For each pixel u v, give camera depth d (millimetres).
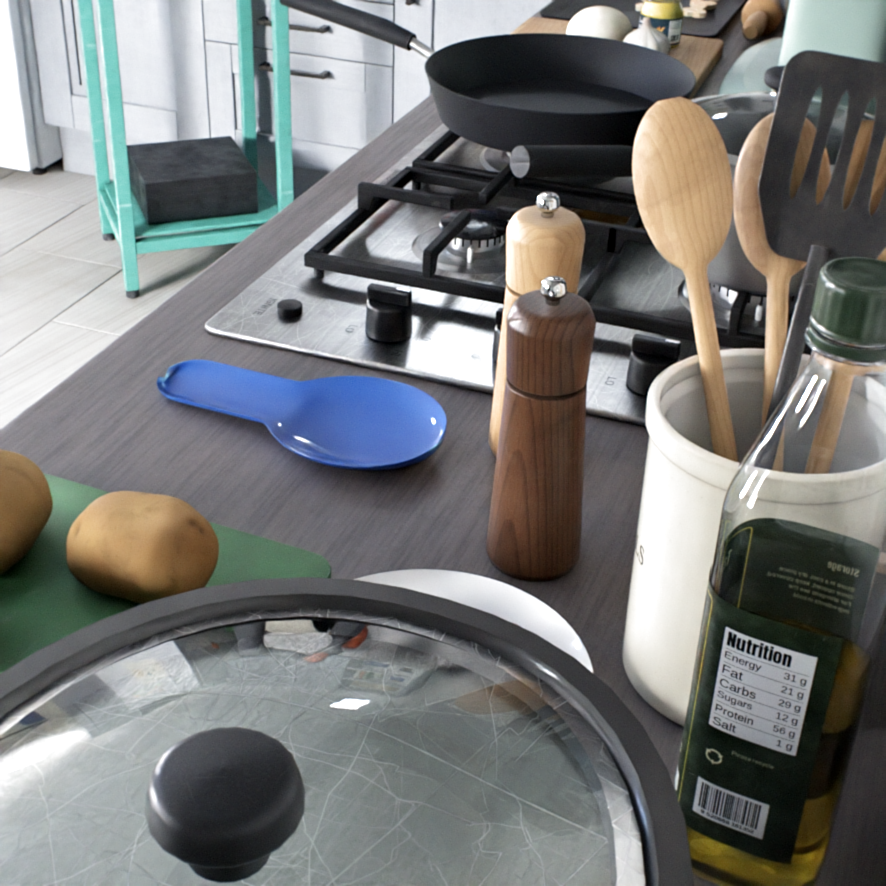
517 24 3114
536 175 921
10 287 3195
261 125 3475
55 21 3529
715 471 621
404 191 1187
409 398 941
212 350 1034
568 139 1246
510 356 746
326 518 853
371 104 3327
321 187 1319
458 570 812
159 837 364
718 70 1685
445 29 3180
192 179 3128
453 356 1024
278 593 520
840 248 684
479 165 1365
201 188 3146
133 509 747
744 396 718
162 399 970
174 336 1051
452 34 3180
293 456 912
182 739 385
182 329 1061
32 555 793
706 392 696
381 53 3254
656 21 1666
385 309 1028
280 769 373
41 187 3720
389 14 3200
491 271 1151
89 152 3765
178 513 742
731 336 1025
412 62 3237
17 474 781
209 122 3517
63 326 3039
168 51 3467
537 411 749
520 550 794
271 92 3420
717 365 692
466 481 893
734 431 729
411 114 1509
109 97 2913
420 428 922
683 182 677
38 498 780
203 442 923
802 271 1017
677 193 679
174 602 513
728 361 709
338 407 948
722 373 694
